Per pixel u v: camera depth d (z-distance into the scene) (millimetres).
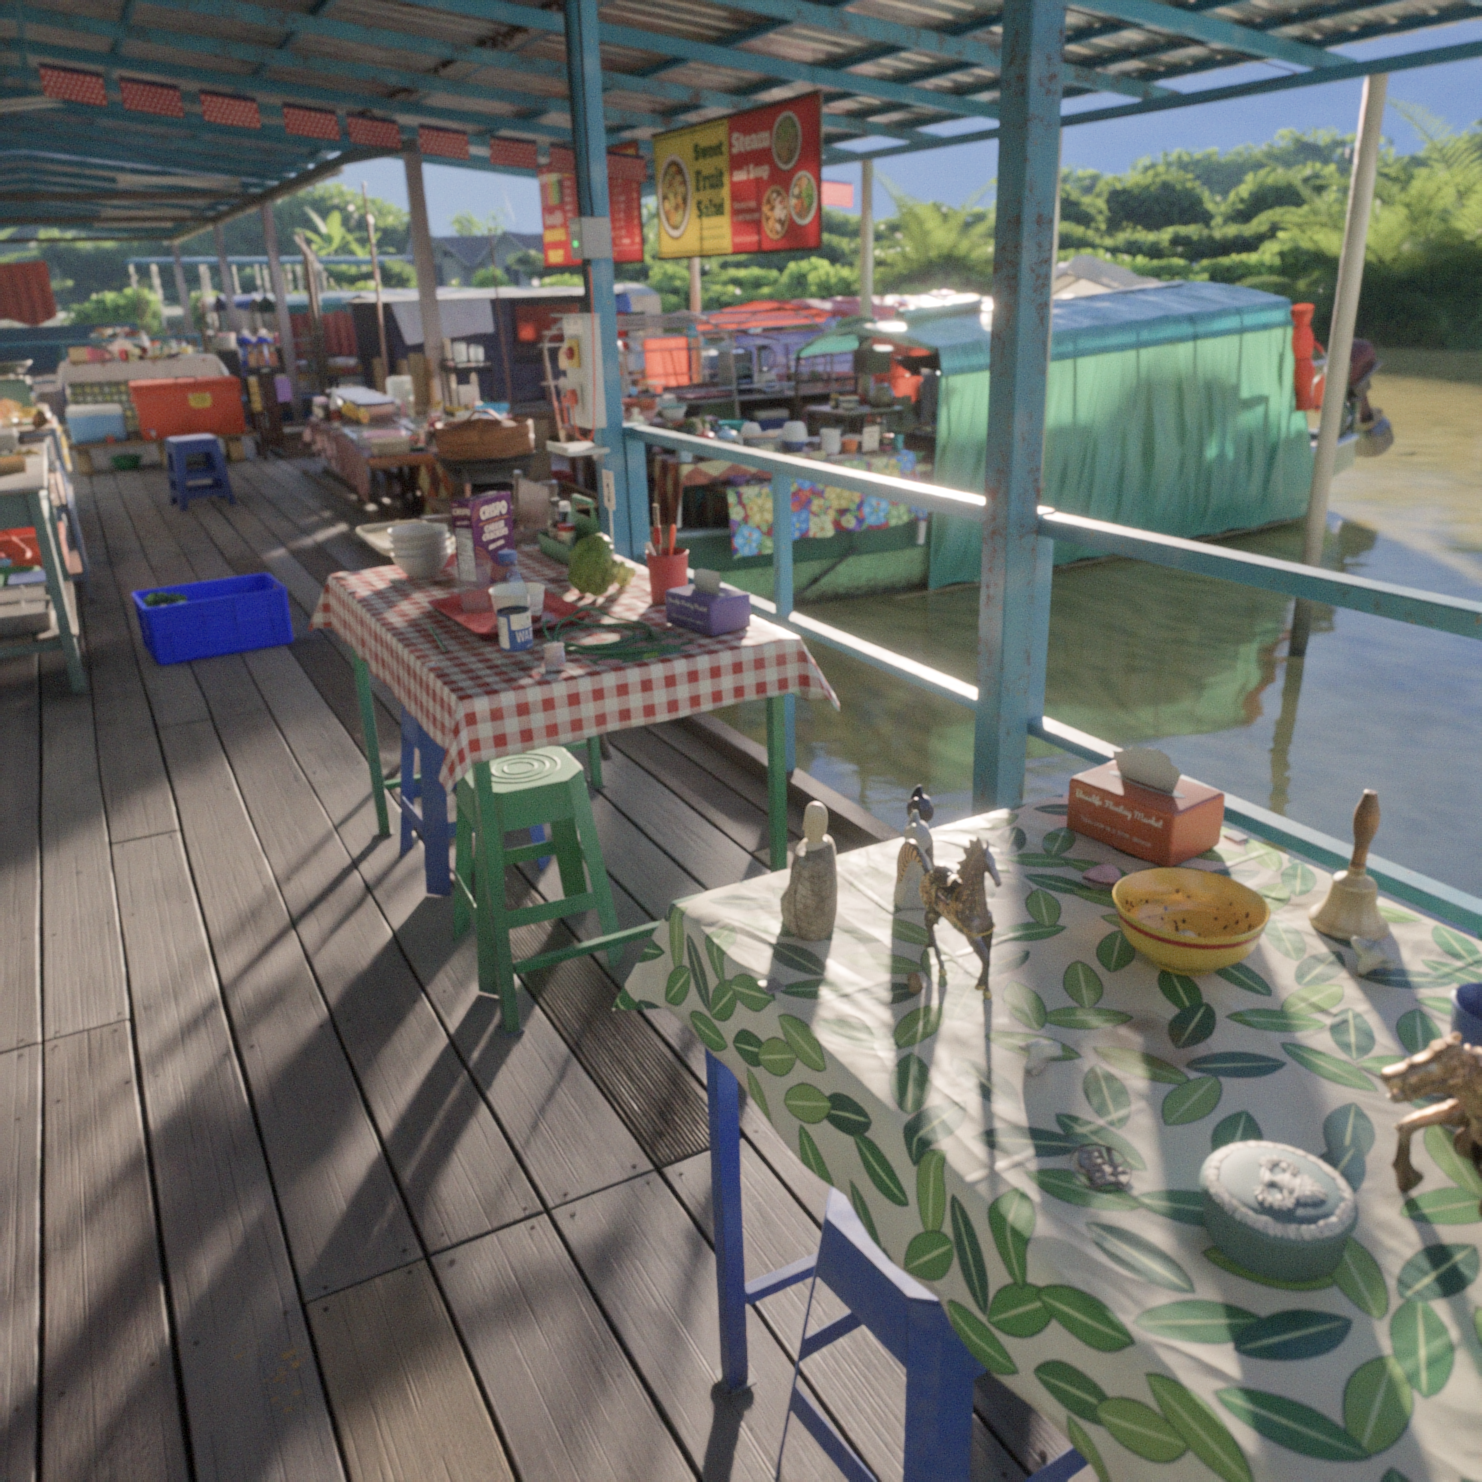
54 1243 1993
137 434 13696
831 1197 1396
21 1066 2458
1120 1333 854
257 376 10897
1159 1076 1120
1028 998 1245
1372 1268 899
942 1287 1045
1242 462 8702
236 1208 2055
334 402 9139
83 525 8261
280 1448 1627
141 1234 2005
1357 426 10523
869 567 7667
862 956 1332
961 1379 1263
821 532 7138
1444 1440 767
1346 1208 892
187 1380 1734
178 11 6797
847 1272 1344
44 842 3464
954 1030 1197
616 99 8343
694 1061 2400
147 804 3696
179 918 3017
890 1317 1287
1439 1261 903
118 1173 2147
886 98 7006
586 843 2650
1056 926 1379
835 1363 1725
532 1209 2031
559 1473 1582
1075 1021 1205
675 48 6334
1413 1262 903
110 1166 2165
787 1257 1915
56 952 2881
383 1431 1647
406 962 2836
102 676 4962
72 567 6205
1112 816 1543
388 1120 2259
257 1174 2133
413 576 3117
